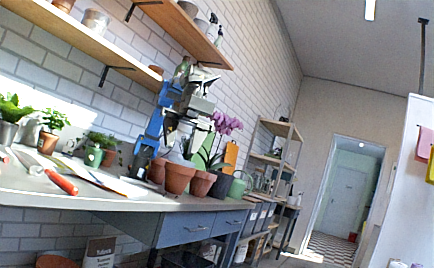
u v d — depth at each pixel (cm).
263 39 309.2
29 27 92.6
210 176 132.3
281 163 321.9
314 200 461.2
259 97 336.5
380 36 298.4
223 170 274.0
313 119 488.0
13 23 85.5
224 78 249.5
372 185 904.4
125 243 179.5
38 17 84.8
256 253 339.9
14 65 91.6
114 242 144.4
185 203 104.0
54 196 53.4
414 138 217.9
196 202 114.8
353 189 823.7
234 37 247.9
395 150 422.6
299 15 325.1
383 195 417.4
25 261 110.0
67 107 121.0
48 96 110.3
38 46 99.3
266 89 351.8
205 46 174.6
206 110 72.4
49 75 108.0
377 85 432.5
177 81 95.5
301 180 476.3
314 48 395.6
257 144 368.0
